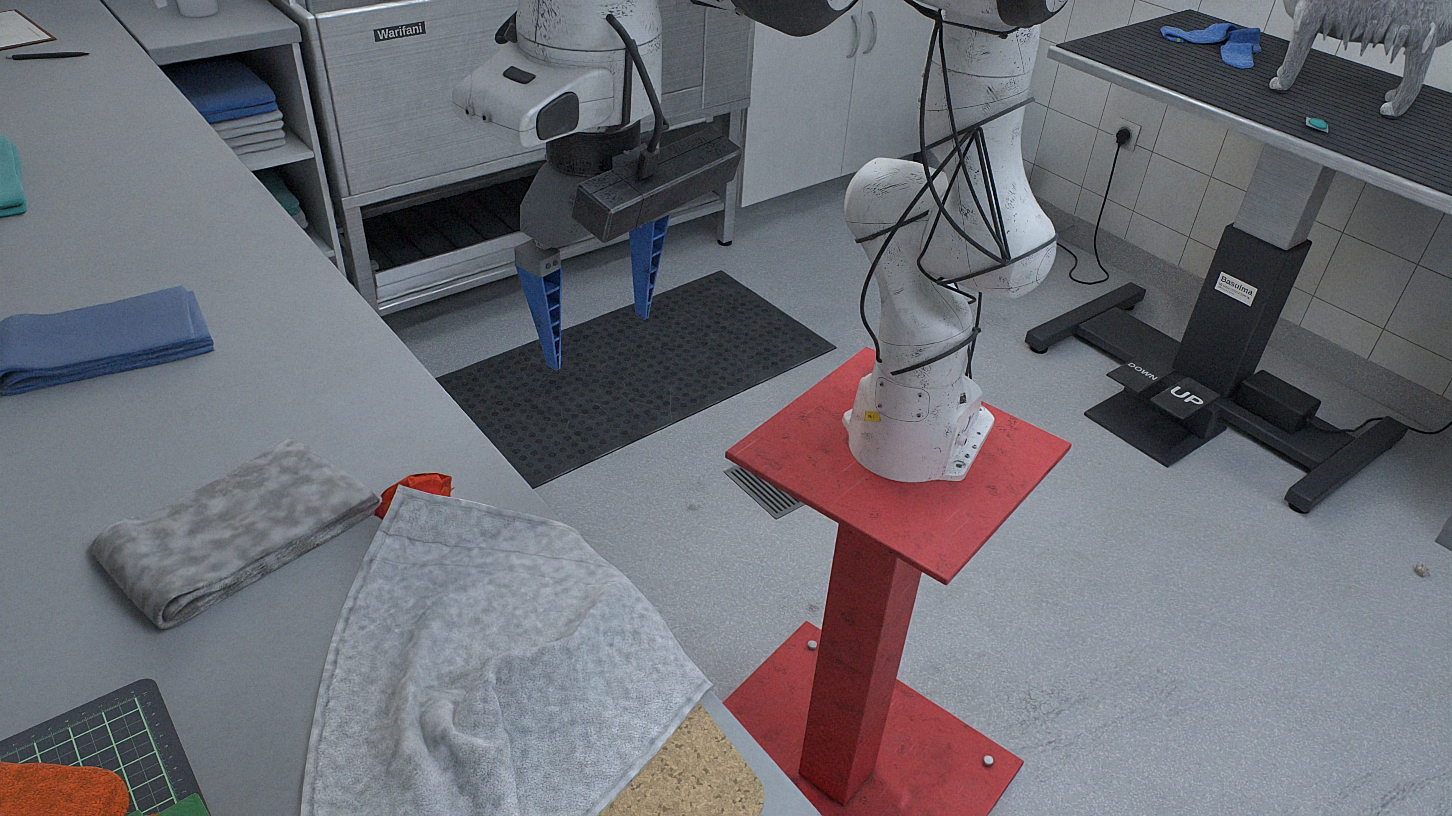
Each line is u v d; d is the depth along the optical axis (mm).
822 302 3144
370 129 2409
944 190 1152
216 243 1491
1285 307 3004
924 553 1245
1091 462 2614
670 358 2866
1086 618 2206
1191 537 2418
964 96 1048
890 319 1245
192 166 1676
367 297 2669
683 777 854
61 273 1408
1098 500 2503
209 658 927
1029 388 2850
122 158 1686
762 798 842
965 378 1379
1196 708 2038
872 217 1190
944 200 1110
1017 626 2179
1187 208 3140
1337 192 2779
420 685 901
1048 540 2386
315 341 1315
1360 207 2746
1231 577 2323
